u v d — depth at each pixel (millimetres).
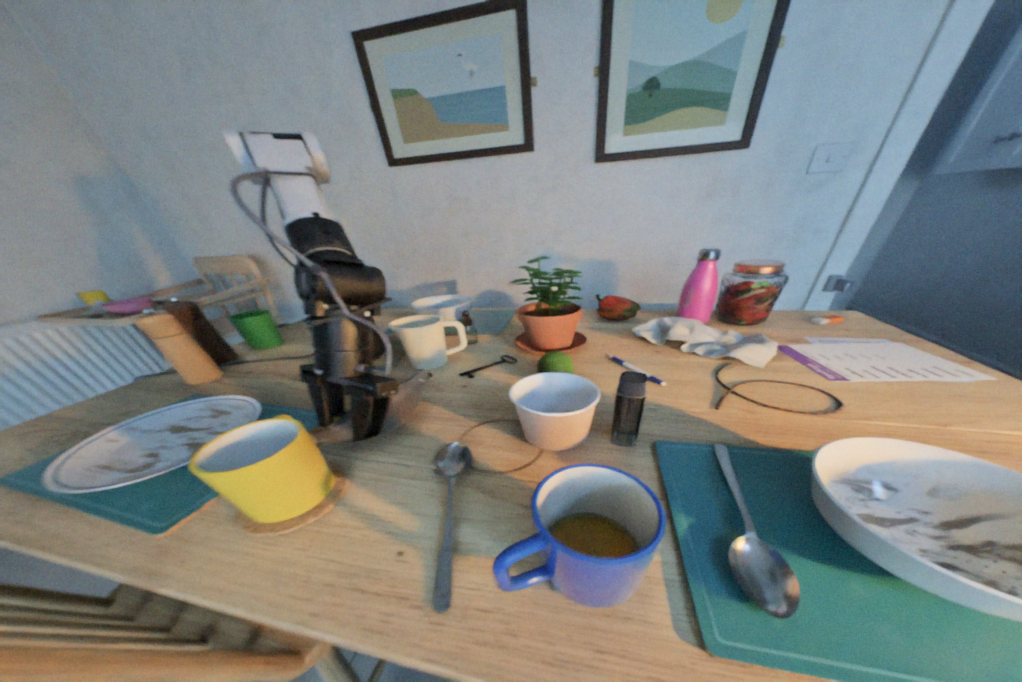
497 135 1053
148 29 1092
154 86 1199
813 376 495
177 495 341
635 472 339
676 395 469
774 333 659
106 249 1411
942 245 1808
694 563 246
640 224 1129
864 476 288
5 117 1155
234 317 734
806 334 644
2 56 1141
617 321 784
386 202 1275
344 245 344
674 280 1219
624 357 597
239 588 254
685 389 483
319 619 230
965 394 430
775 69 843
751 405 436
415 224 1304
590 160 1048
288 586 253
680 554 256
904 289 2017
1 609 359
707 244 1122
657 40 850
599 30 868
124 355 1396
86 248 1357
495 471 352
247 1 991
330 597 244
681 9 809
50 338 1207
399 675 678
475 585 245
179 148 1324
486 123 1040
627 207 1106
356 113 1110
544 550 210
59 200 1282
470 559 264
